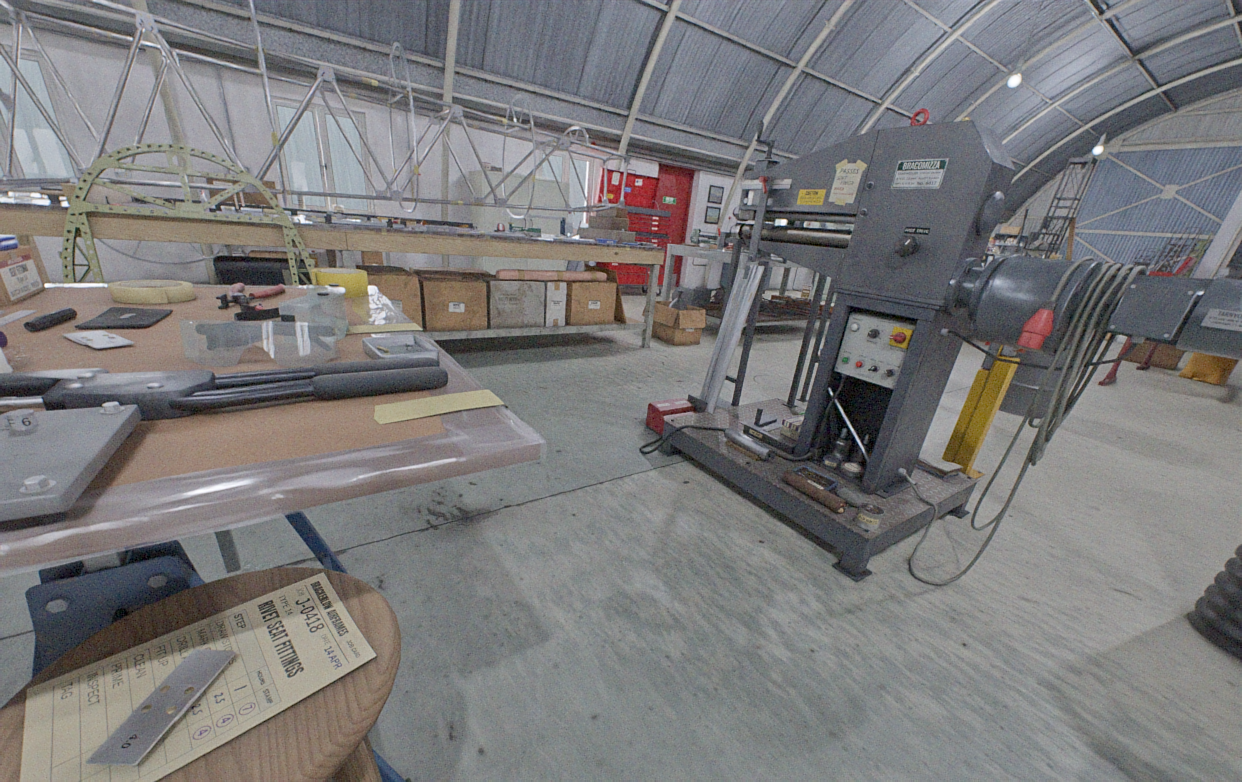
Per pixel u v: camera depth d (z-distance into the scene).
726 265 8.881
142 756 0.328
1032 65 8.564
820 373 1.799
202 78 4.484
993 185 1.339
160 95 4.108
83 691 0.373
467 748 0.934
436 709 1.000
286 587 0.489
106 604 0.478
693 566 1.505
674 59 6.077
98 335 0.579
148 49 3.899
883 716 1.080
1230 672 1.298
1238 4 7.682
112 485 0.310
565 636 1.206
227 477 0.330
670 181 8.013
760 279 2.226
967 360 4.984
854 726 1.051
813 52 6.790
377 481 0.357
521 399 2.735
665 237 7.055
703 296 5.262
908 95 8.294
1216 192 11.100
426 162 5.762
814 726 1.042
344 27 4.475
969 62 8.036
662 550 1.566
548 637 1.199
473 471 0.401
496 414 0.477
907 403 1.589
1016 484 1.369
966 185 1.343
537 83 5.581
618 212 3.897
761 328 5.641
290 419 0.424
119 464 0.333
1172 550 1.856
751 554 1.589
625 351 4.004
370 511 1.617
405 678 1.059
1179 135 11.501
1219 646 1.378
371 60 4.719
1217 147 10.986
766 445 2.014
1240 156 10.752
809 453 1.903
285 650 0.423
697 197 8.221
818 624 1.324
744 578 1.474
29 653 1.033
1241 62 9.243
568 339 4.219
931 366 1.585
